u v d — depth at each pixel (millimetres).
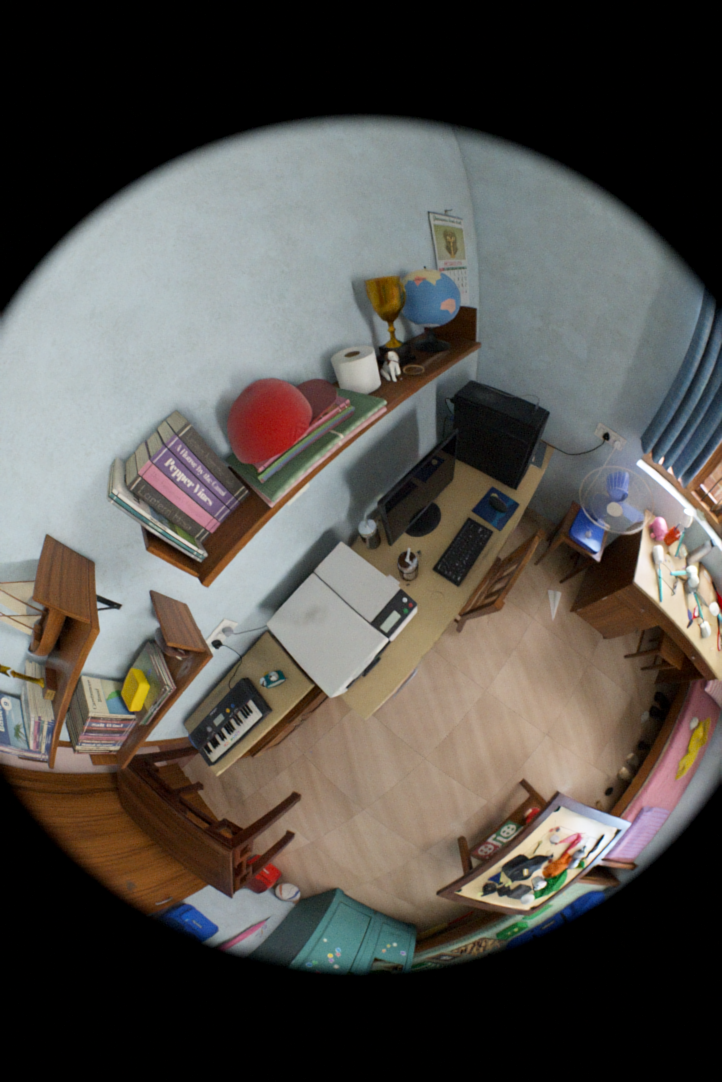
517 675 1322
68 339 113
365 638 791
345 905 481
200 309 280
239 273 272
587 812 396
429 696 1404
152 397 327
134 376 272
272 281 329
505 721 1204
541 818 492
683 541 681
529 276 521
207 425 459
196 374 370
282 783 1253
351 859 858
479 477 1175
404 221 334
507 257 498
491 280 661
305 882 717
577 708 1079
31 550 211
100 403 245
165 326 255
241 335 381
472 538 1028
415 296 458
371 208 263
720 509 387
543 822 481
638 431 666
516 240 388
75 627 273
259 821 767
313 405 449
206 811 1070
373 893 621
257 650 1046
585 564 1173
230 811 1127
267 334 419
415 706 1393
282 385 382
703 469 416
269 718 890
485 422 922
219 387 426
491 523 1049
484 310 837
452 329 657
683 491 604
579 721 1028
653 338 291
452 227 399
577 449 1069
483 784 1027
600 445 905
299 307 418
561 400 940
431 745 1248
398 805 1073
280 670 929
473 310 541
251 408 362
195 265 200
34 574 227
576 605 1337
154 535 352
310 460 446
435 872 687
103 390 236
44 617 251
